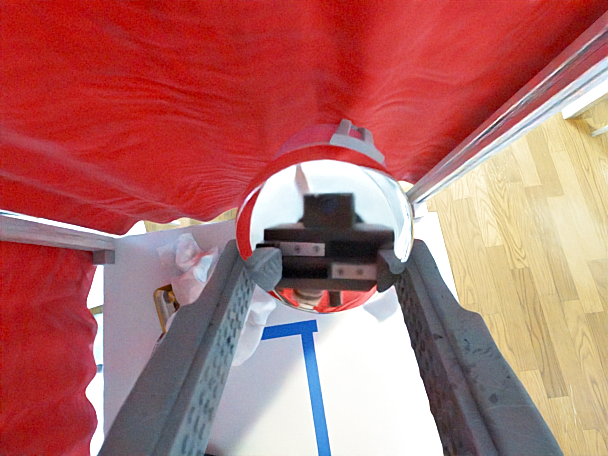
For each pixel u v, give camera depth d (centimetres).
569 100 22.9
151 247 56.9
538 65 24.9
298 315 53.2
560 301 129.1
